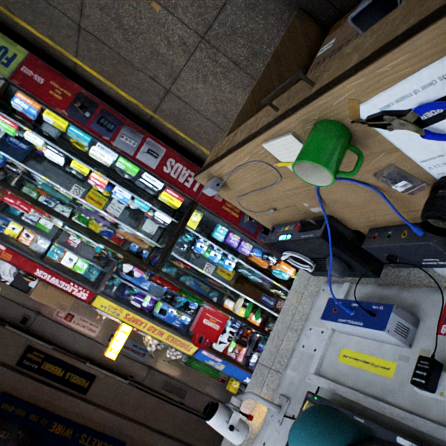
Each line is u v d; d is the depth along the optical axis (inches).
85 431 418.21
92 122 109.12
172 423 457.23
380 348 40.11
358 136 27.54
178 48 79.26
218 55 75.56
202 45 75.15
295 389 47.38
